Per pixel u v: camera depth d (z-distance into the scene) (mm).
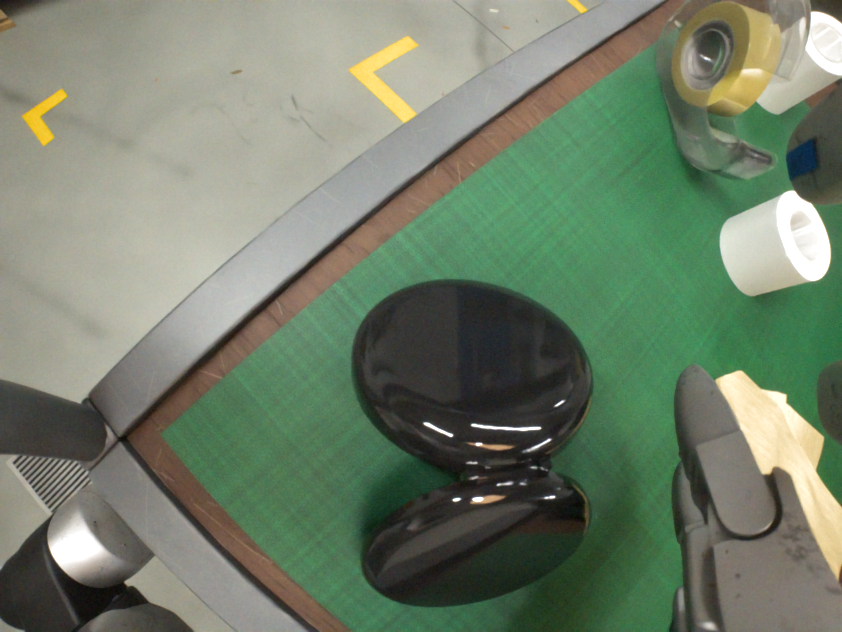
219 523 175
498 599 191
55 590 274
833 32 262
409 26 1271
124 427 166
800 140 76
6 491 833
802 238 225
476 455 133
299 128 1140
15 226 936
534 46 242
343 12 1236
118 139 1034
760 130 292
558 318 184
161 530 162
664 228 246
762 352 250
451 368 153
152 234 1019
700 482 104
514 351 163
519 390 148
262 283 189
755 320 253
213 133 1091
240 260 188
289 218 196
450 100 222
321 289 201
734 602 70
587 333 223
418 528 135
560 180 235
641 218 243
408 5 1288
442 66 1264
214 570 163
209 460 178
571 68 255
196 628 874
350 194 203
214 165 1078
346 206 202
